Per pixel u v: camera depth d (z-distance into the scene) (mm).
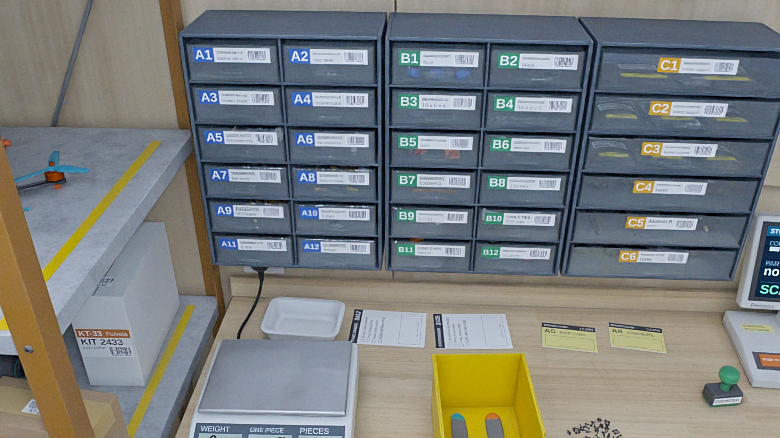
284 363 1127
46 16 1158
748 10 1098
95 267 864
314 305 1355
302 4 1130
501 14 1123
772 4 1091
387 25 1141
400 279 1405
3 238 668
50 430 809
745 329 1288
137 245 1229
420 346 1296
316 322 1351
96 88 1222
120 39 1174
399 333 1328
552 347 1295
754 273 1248
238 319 1363
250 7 1136
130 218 967
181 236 1377
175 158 1140
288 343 1171
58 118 1256
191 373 1252
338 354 1148
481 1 1114
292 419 1039
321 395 1065
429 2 1118
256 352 1150
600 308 1401
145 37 1170
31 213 970
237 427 1029
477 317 1373
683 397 1183
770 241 1228
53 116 1254
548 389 1201
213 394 1064
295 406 1045
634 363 1259
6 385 1029
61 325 782
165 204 1340
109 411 999
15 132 1224
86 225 942
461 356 1097
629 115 1078
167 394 1182
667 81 1031
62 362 778
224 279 1427
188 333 1324
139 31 1165
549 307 1404
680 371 1240
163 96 1224
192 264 1411
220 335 1320
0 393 1013
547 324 1354
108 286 1121
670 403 1171
